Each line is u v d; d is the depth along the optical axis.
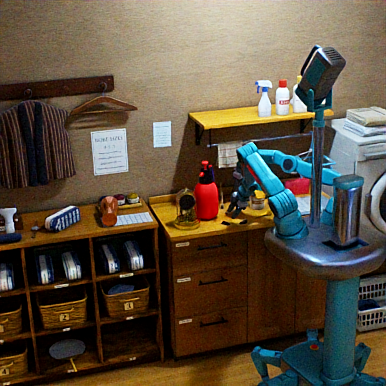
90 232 3.480
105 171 3.821
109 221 3.528
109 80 3.632
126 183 3.885
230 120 3.660
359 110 3.839
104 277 3.595
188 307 3.717
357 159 3.690
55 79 3.565
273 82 3.931
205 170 3.628
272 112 3.795
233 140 3.986
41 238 3.429
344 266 2.891
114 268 3.608
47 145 3.589
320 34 3.912
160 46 3.666
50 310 3.584
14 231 3.524
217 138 3.952
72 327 3.644
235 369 3.810
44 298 3.866
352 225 2.954
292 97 4.000
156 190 3.954
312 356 3.456
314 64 2.886
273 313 3.900
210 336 3.828
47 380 3.745
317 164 3.067
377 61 4.081
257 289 3.809
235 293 3.775
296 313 3.948
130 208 3.773
